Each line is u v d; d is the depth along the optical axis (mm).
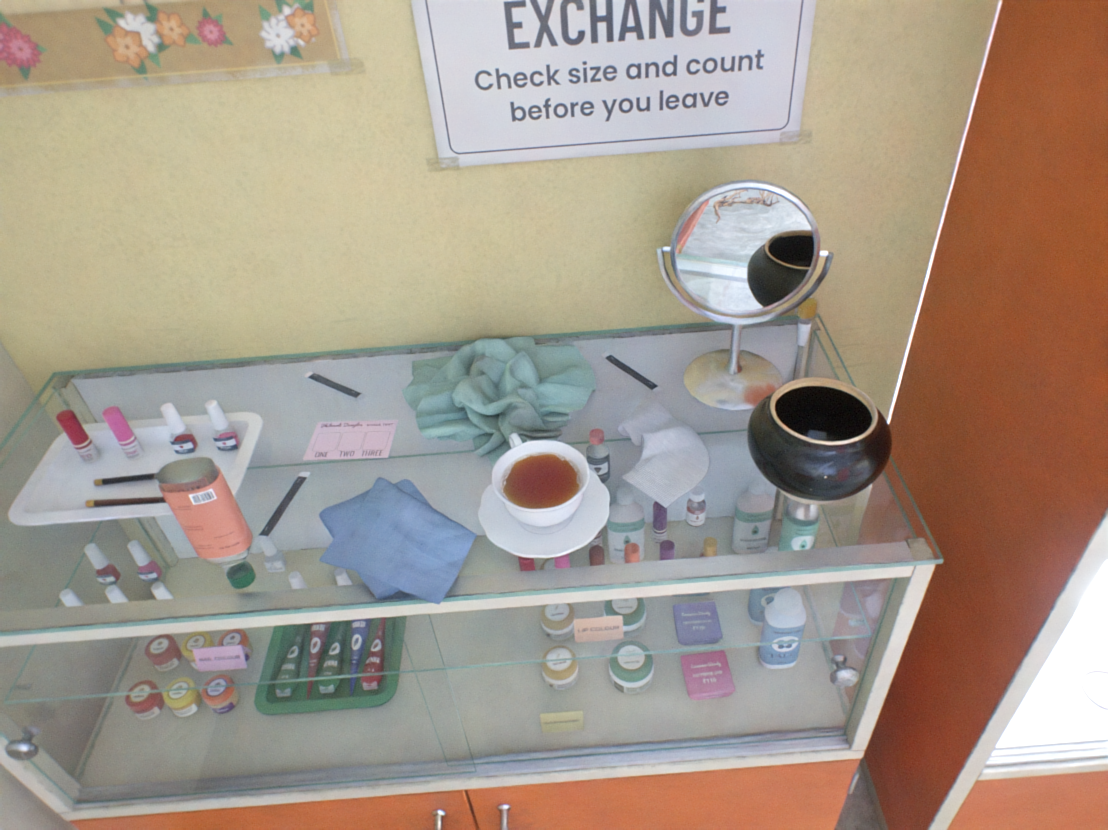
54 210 987
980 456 1006
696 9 870
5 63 868
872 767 1498
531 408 958
